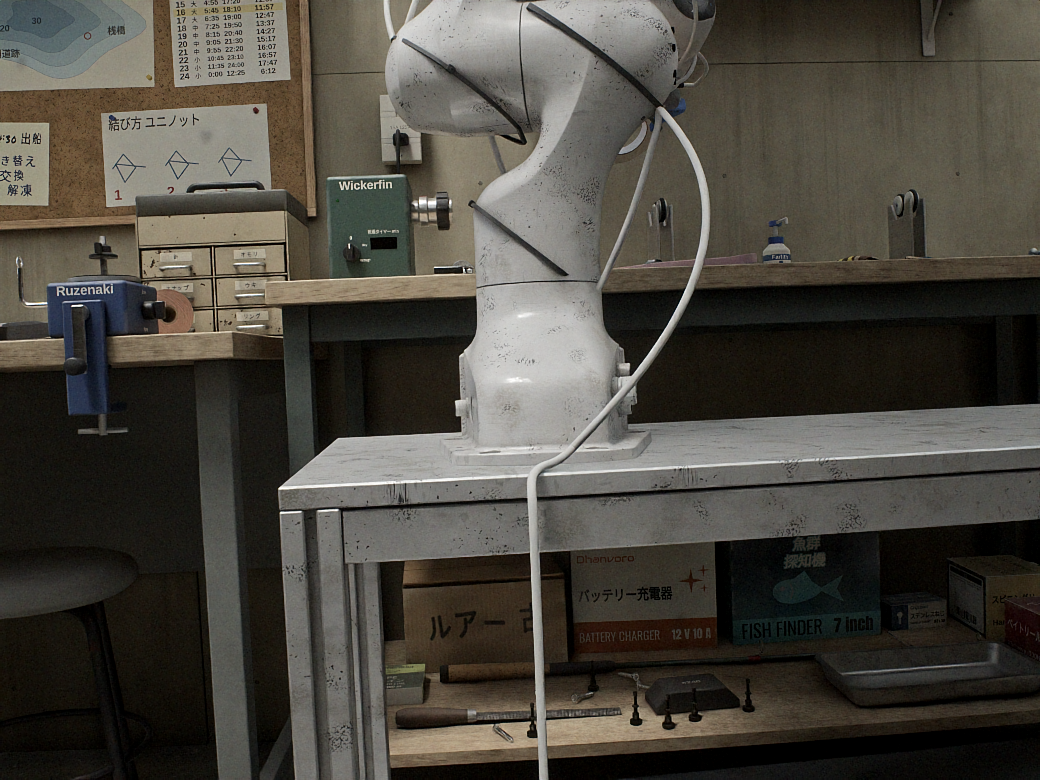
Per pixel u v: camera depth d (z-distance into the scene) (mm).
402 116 835
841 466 659
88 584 1236
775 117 1769
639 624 1583
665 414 1777
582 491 642
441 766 1629
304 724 629
